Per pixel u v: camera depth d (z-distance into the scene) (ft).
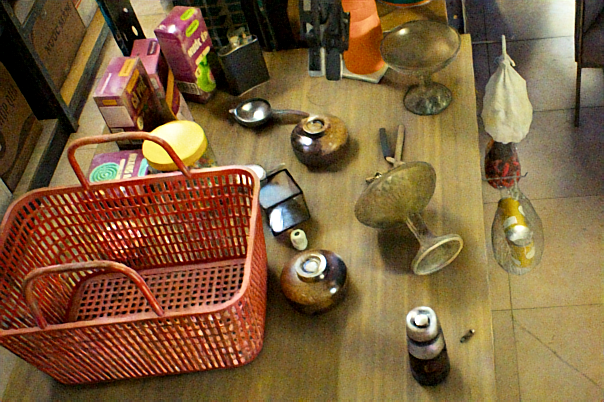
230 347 4.572
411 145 5.526
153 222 5.298
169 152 4.386
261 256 4.589
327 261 4.701
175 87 5.527
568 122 10.172
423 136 5.572
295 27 6.615
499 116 6.728
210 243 4.916
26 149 10.184
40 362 4.273
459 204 5.124
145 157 5.013
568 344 8.068
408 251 4.915
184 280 4.930
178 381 4.475
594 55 9.248
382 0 6.680
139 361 4.337
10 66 10.140
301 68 6.216
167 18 5.710
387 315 4.621
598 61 9.308
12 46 9.884
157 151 5.013
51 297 4.720
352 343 4.521
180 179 4.593
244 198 4.692
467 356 4.389
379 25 5.906
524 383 7.834
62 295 4.828
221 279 4.905
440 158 5.414
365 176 5.375
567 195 9.370
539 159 9.799
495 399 4.203
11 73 10.221
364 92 5.948
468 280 4.725
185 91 6.002
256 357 4.526
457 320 4.549
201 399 4.385
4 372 8.551
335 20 3.848
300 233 4.936
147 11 12.848
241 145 5.705
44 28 10.851
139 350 4.228
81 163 10.616
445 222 5.037
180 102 5.507
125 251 4.923
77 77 11.326
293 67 6.234
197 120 5.935
